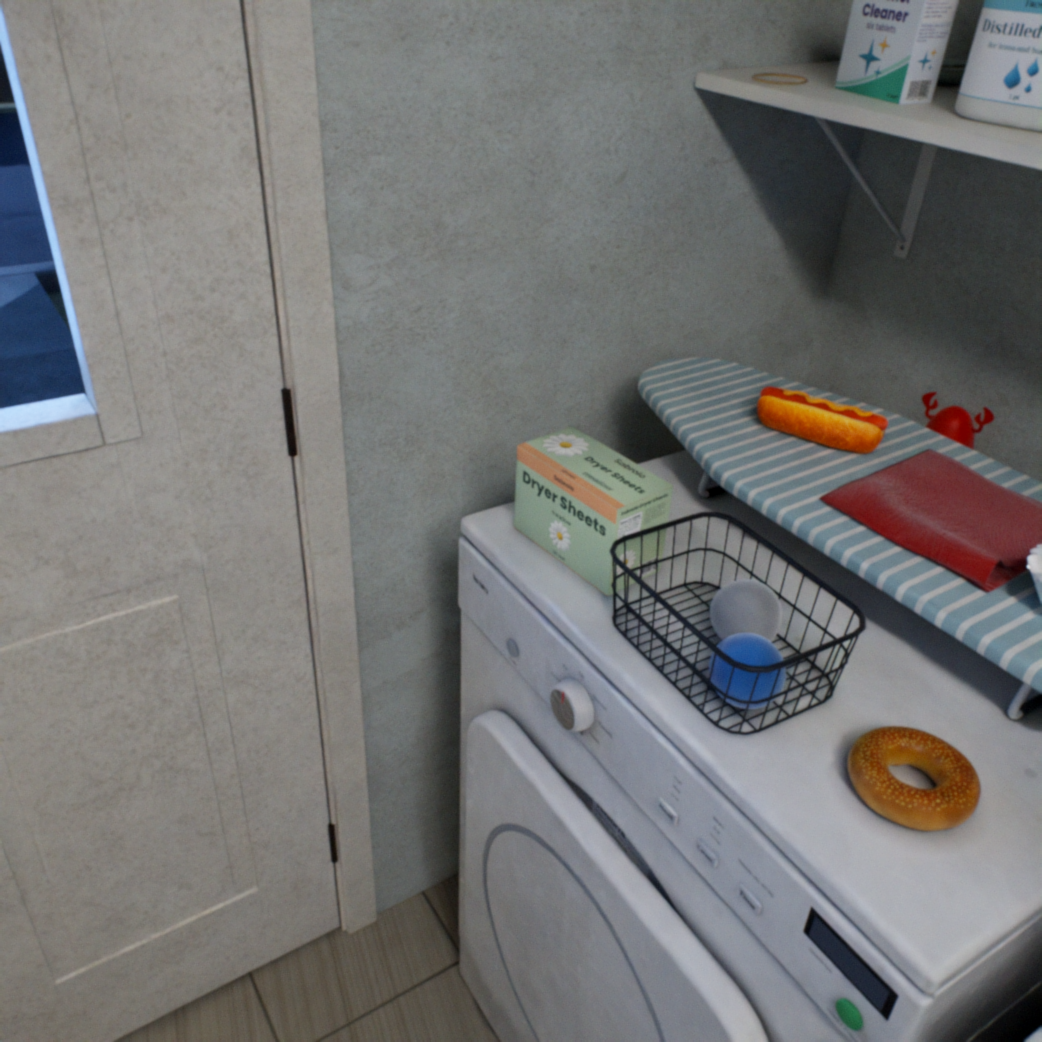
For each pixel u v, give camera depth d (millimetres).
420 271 1181
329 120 1033
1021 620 871
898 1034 722
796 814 791
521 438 1407
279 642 1354
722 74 1236
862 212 1516
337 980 1687
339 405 1196
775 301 1560
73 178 928
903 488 1051
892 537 967
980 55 989
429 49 1054
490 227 1204
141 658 1246
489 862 1278
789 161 1425
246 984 1675
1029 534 983
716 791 846
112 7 885
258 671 1360
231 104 977
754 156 1383
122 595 1192
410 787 1667
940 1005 715
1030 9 939
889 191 1466
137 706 1280
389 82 1048
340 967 1707
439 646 1531
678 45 1224
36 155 905
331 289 1114
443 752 1669
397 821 1694
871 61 1110
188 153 978
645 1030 1010
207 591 1248
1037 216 1290
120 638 1215
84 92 905
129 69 915
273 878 1595
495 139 1149
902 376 1533
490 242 1215
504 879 1247
